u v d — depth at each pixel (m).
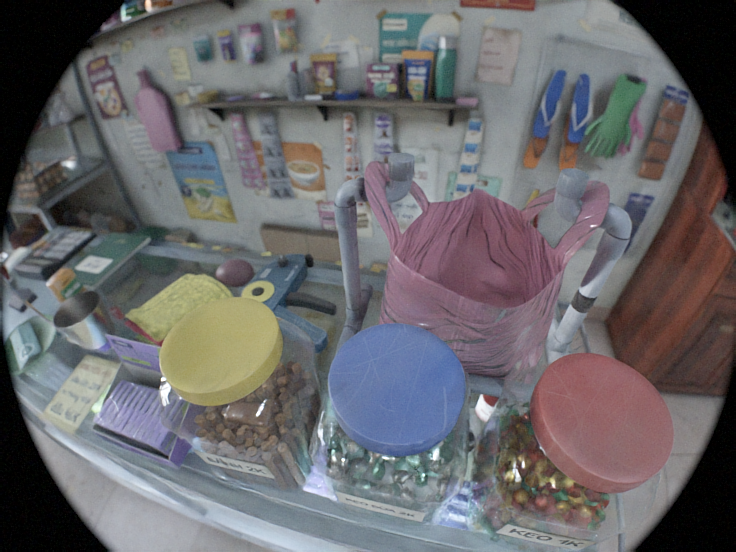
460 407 0.238
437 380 0.257
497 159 1.350
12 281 0.684
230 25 1.221
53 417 0.449
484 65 1.129
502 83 1.152
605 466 0.198
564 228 1.459
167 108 1.503
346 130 1.411
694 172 1.083
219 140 1.594
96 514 1.059
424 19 1.076
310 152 1.532
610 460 0.201
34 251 0.861
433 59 1.138
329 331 1.765
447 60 1.075
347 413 0.238
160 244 0.829
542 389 0.246
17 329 0.561
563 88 1.109
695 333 1.074
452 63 1.083
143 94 1.461
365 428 0.229
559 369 0.258
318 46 1.218
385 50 1.175
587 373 0.254
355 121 1.382
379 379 0.259
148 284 2.116
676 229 1.202
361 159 1.499
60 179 1.567
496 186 1.427
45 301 0.929
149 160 1.779
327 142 1.483
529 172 1.350
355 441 0.242
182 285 0.639
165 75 1.420
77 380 0.507
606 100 1.090
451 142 1.352
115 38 1.318
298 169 1.606
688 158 1.112
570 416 0.228
